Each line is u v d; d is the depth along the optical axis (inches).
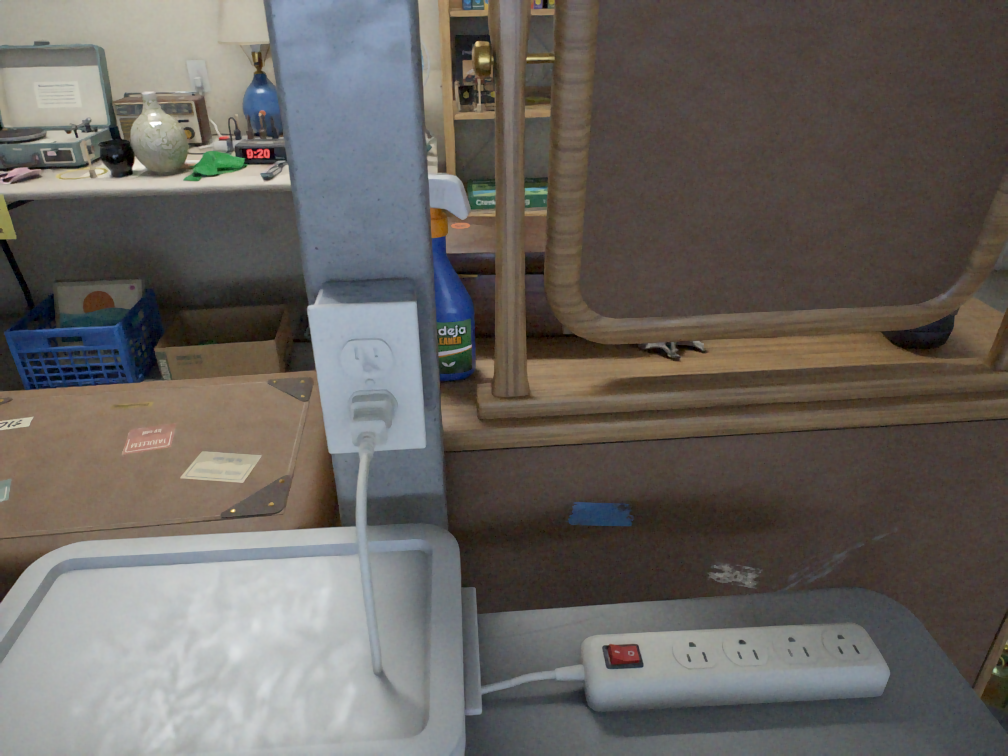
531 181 111.17
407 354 18.17
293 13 16.11
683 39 21.88
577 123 22.94
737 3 21.43
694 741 20.16
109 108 95.22
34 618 18.63
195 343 105.60
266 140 89.47
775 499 30.09
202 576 19.88
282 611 18.72
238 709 16.18
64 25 100.39
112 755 15.25
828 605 24.49
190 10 100.80
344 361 18.01
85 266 116.85
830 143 24.16
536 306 33.10
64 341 100.68
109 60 102.93
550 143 23.58
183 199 113.08
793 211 25.49
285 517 32.18
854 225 26.01
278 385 42.75
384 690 16.57
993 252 27.03
